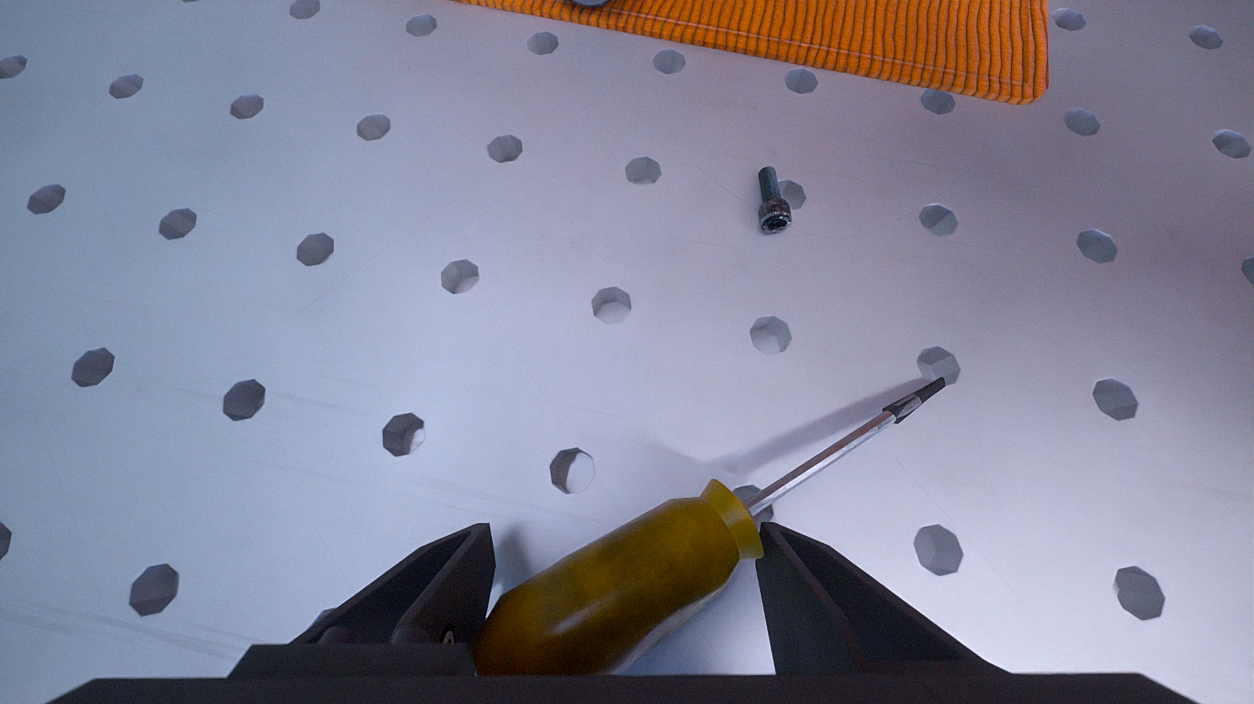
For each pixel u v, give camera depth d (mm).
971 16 176
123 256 150
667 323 141
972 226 151
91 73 175
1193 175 156
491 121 166
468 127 166
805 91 180
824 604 75
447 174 159
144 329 142
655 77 172
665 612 95
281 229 153
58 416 134
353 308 144
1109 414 139
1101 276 145
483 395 135
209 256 150
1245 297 142
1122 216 151
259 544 123
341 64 176
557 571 98
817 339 139
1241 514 123
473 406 134
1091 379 134
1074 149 160
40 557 122
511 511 125
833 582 96
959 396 133
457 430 132
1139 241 148
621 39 178
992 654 113
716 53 175
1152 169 157
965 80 167
